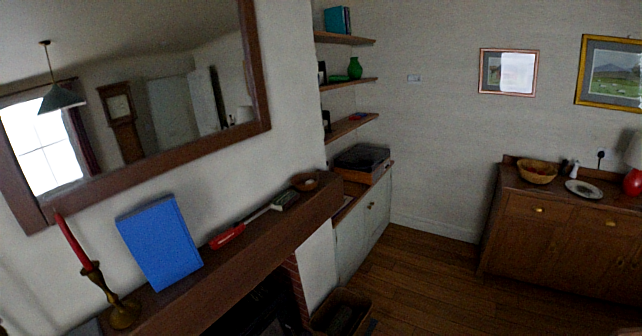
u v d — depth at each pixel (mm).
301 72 981
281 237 815
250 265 708
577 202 1043
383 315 1543
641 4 673
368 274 1937
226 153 750
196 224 690
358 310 1549
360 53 2058
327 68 1826
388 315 1540
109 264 474
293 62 930
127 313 439
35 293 321
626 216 863
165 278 538
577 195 1079
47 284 346
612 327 899
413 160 2164
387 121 2174
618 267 940
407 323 1450
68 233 343
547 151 1414
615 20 821
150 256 502
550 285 1298
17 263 295
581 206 1045
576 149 1266
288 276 1284
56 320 354
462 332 1290
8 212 283
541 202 1210
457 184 1980
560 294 1293
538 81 1298
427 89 1840
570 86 1166
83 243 420
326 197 1021
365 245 2047
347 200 1682
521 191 1260
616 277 957
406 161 2212
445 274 1789
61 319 364
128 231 455
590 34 951
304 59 981
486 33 1396
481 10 1347
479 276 1665
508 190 1313
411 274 1861
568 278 1201
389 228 2478
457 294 1582
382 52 1937
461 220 2071
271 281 1144
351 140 2342
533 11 1138
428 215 2275
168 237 533
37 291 326
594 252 1042
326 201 1027
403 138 2143
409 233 2355
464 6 1405
